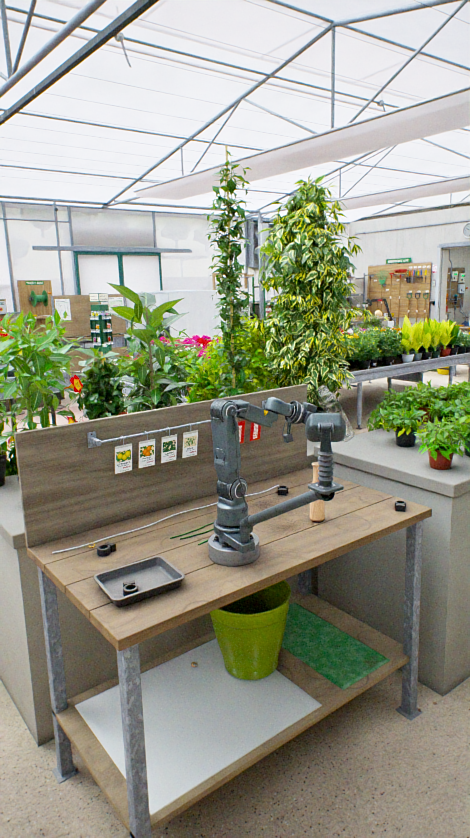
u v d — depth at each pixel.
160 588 1.474
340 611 2.396
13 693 2.253
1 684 2.382
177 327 8.826
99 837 1.712
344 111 7.932
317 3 5.366
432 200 12.503
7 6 4.866
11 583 2.024
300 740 2.044
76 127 7.277
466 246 11.940
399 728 2.088
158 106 7.029
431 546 2.174
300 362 2.798
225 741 1.732
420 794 1.823
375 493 2.146
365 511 1.980
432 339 6.998
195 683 1.986
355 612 2.549
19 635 2.041
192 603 1.436
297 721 1.805
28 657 1.984
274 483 2.284
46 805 1.823
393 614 2.375
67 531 1.842
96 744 1.739
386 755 1.972
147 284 11.017
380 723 2.113
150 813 1.508
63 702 1.879
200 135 8.030
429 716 2.141
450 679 2.255
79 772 1.939
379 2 5.183
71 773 1.932
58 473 1.795
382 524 1.871
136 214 10.823
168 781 1.601
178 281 11.579
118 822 1.757
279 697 1.908
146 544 1.773
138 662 1.363
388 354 6.539
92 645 2.125
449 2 4.859
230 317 2.386
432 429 2.132
